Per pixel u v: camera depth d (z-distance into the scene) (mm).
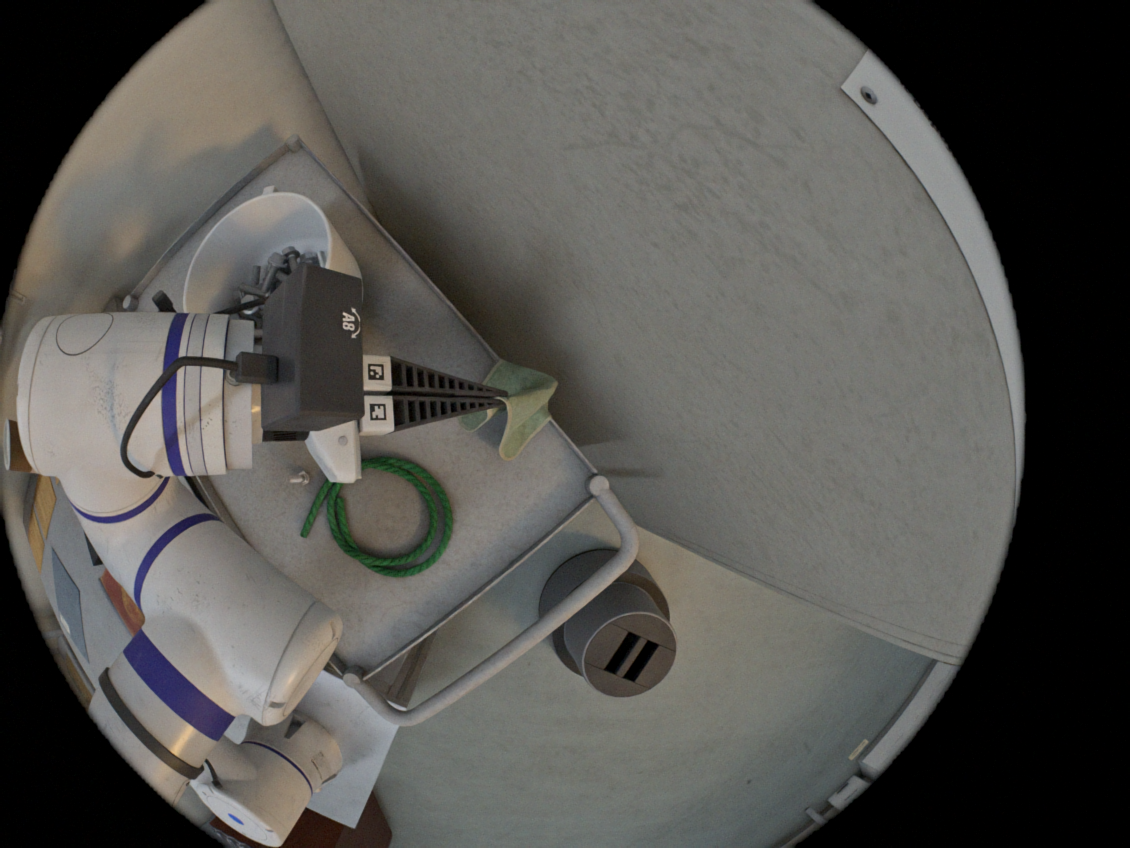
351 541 477
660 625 916
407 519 489
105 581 514
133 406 147
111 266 562
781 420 271
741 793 1188
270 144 684
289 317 151
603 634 913
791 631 1290
